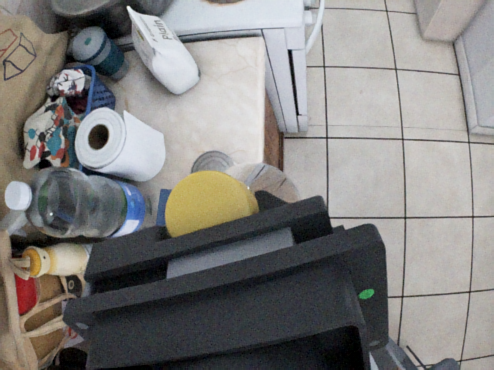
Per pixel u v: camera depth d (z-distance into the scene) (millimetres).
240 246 106
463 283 1358
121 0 557
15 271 423
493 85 1145
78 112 655
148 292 99
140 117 713
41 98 551
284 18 650
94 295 104
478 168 1398
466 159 1411
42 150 525
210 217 122
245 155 672
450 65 1461
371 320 114
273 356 85
